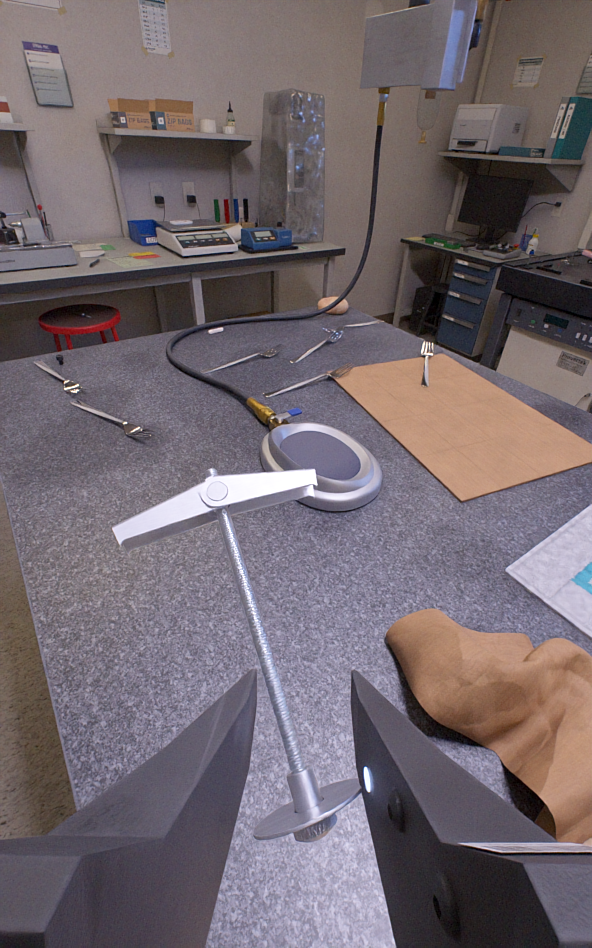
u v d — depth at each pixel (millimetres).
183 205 2489
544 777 294
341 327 1060
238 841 290
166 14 2022
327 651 400
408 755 77
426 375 864
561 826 275
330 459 597
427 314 3684
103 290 1863
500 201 3153
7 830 1035
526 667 316
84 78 1977
